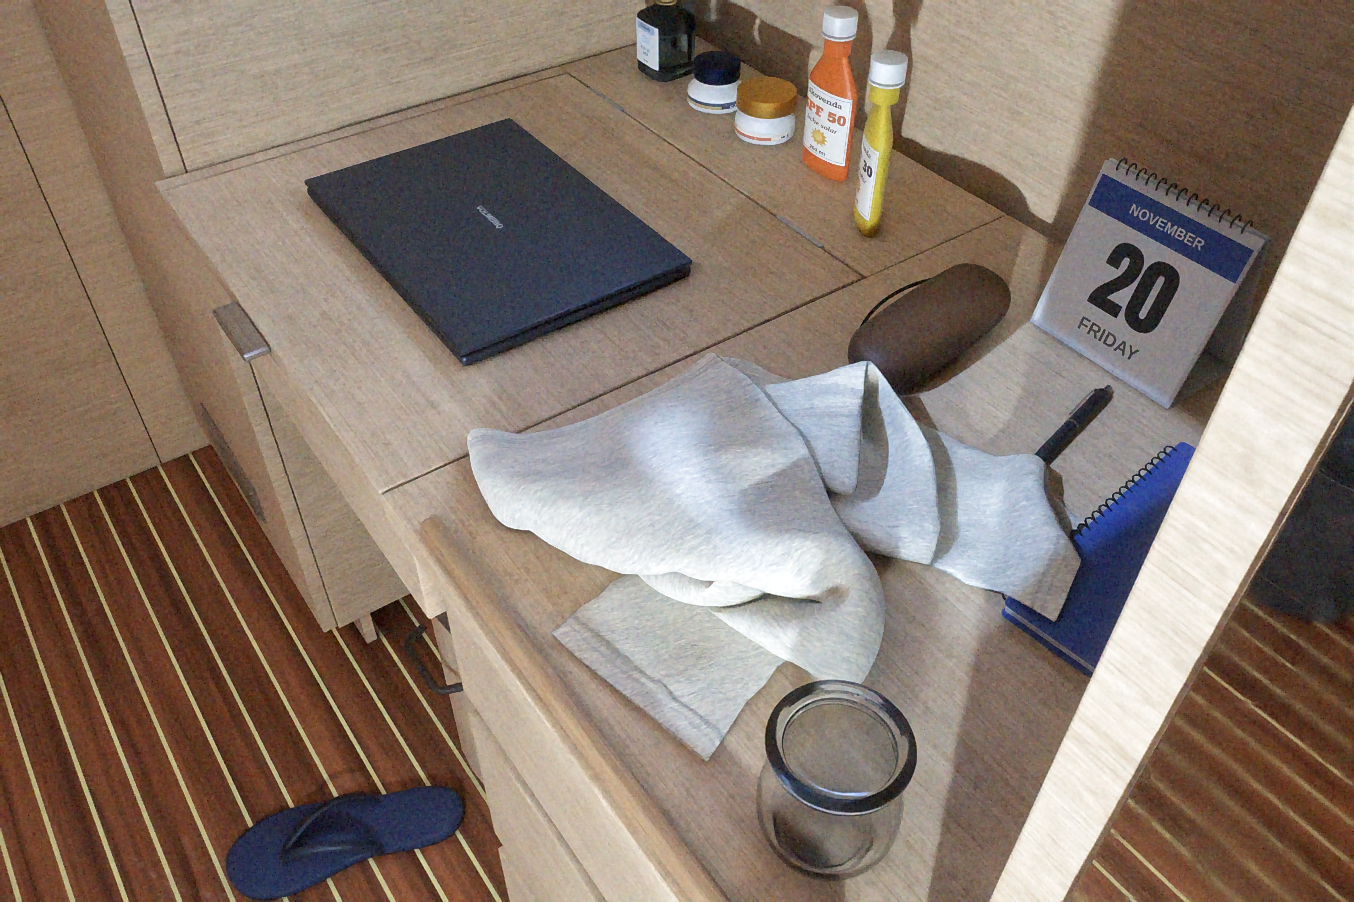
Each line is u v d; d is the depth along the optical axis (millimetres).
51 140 1449
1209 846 220
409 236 922
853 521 678
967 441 770
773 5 1207
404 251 906
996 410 795
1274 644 186
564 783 677
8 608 1607
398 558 765
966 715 608
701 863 530
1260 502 181
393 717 1480
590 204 962
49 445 1692
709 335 856
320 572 1431
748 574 617
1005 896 298
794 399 741
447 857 1338
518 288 869
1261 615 186
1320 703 183
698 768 583
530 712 622
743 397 739
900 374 785
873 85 882
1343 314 157
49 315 1578
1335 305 157
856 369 745
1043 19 916
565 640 638
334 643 1567
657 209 990
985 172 1033
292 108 1057
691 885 522
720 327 863
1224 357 831
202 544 1701
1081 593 657
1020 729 602
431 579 700
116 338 1658
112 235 1567
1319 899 201
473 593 649
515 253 905
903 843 554
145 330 1678
